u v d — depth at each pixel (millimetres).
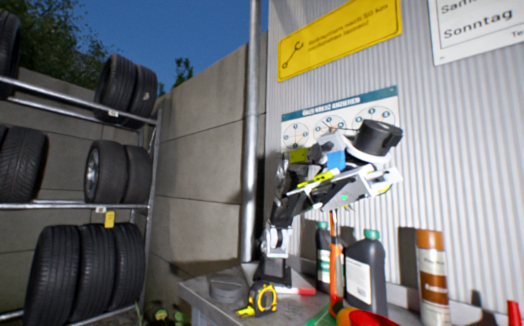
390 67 768
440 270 534
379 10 813
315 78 977
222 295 599
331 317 550
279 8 1191
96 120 2015
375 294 562
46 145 1961
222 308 567
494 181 563
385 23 793
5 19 1306
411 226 672
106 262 1537
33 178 1330
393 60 765
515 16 570
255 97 1150
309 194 376
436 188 642
